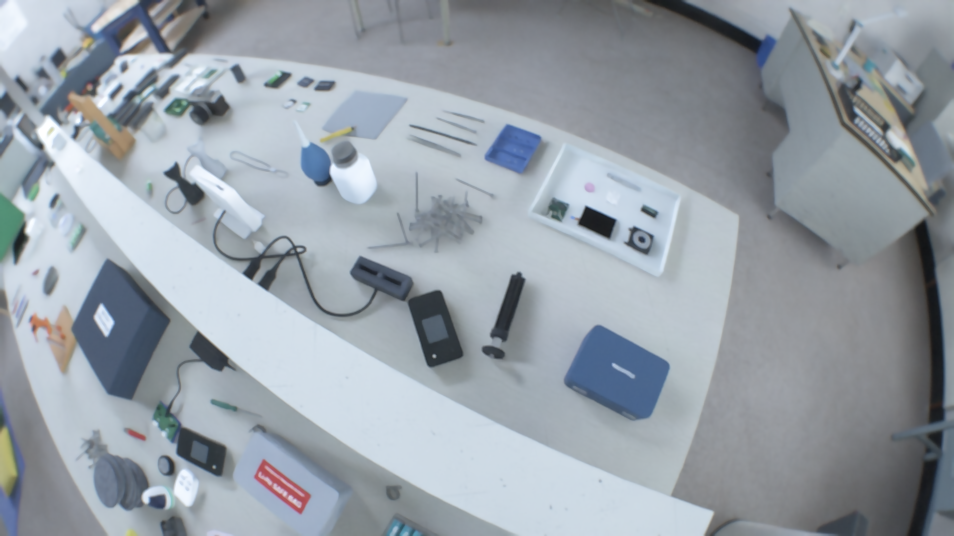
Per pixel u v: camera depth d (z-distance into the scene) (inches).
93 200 21.38
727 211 24.33
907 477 34.23
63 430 17.89
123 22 63.22
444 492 13.87
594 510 13.33
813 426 43.45
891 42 42.00
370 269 22.13
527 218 24.10
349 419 15.06
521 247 23.30
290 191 25.64
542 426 19.23
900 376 43.90
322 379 15.72
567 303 21.84
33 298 23.16
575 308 21.71
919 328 47.45
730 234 23.54
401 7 89.54
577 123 67.48
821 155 40.16
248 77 32.65
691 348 20.51
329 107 29.17
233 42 91.03
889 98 49.26
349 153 21.21
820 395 45.35
